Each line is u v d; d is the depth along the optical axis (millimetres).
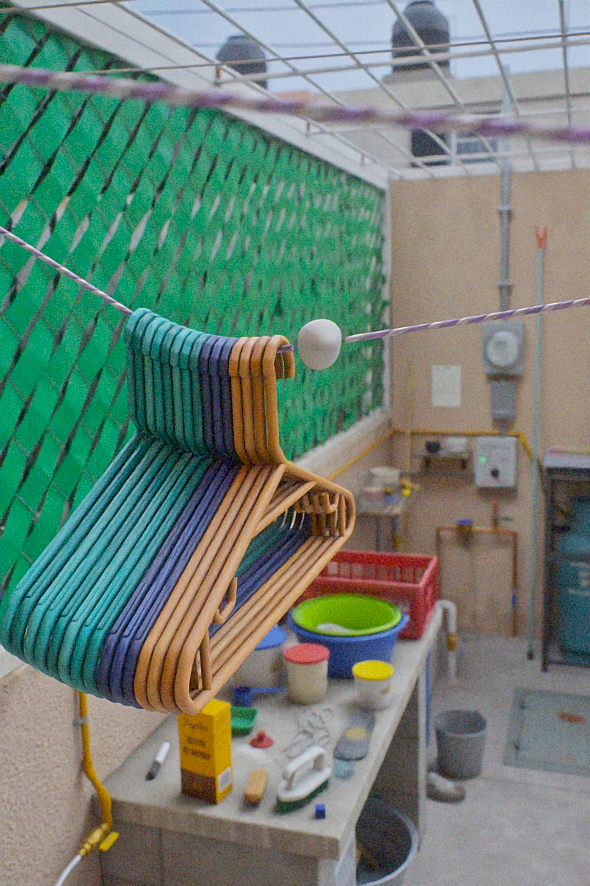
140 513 678
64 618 590
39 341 1645
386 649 2329
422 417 4591
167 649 567
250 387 691
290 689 2195
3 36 1516
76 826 1765
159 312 2110
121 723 1932
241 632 677
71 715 1737
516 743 3492
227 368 692
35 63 1607
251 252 2688
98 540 648
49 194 1667
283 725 2078
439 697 3938
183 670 551
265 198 2803
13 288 1576
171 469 723
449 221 4386
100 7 1781
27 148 1601
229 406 700
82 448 1802
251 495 682
